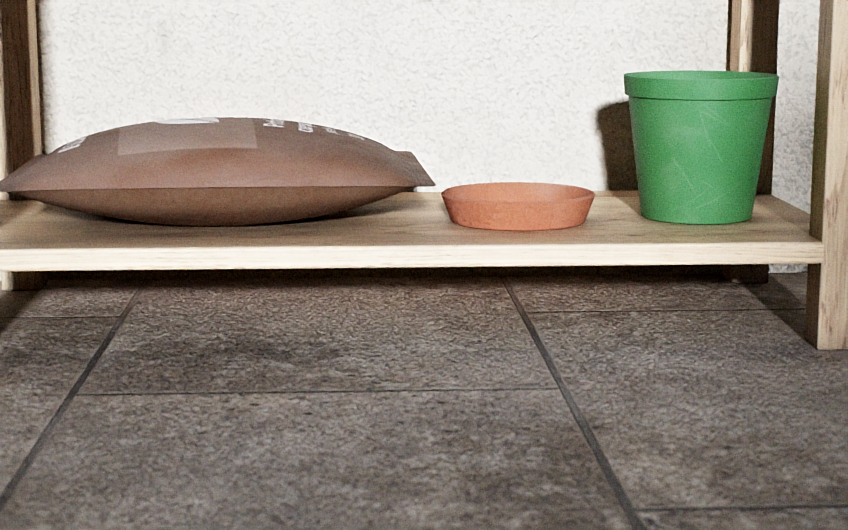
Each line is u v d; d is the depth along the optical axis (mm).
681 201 1494
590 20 1727
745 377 1317
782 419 1191
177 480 1046
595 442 1132
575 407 1225
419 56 1725
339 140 1478
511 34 1726
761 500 1005
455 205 1479
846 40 1363
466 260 1382
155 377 1319
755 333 1481
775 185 1771
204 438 1143
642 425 1175
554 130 1748
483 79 1733
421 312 1576
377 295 1662
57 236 1429
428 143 1743
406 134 1740
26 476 1055
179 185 1398
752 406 1227
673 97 1464
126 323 1527
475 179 1753
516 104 1740
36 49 1678
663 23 1732
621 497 1011
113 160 1408
